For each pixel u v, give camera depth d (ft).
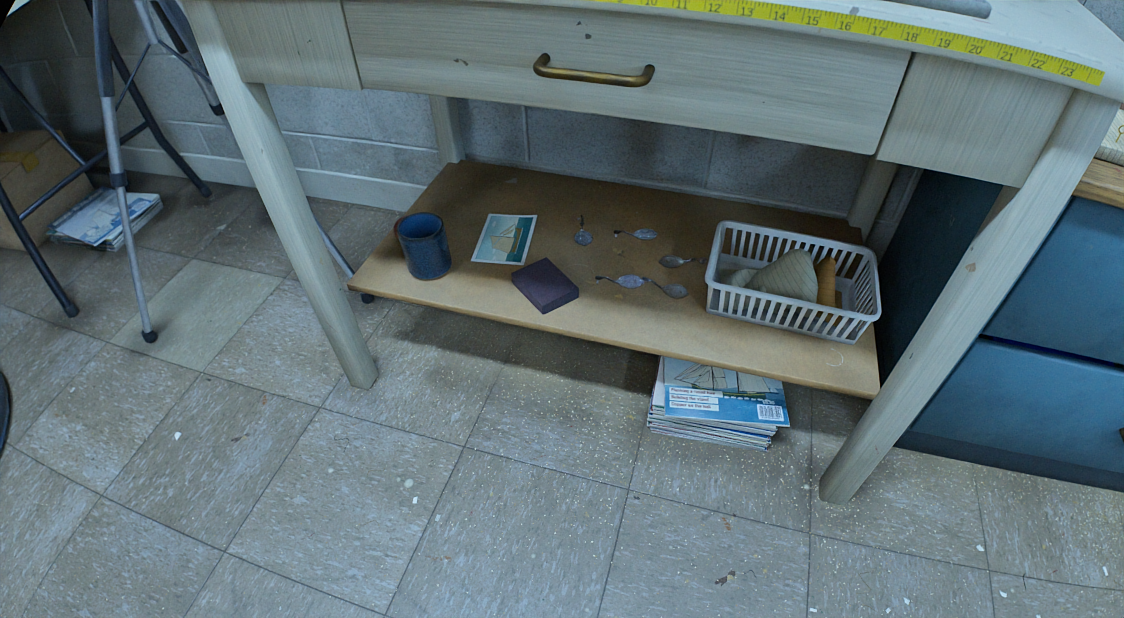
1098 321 2.169
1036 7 1.417
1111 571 2.624
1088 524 2.835
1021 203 1.558
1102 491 2.971
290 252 2.734
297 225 2.595
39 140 4.559
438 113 3.848
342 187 4.885
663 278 3.232
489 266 3.309
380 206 4.926
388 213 4.884
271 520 2.937
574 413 3.429
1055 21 1.336
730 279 3.096
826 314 2.745
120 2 4.059
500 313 3.038
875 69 1.441
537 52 1.682
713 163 3.799
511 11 1.610
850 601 2.641
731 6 1.358
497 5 1.608
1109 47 1.244
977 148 1.511
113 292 4.212
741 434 3.145
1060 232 1.964
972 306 1.866
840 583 2.705
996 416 2.741
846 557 2.797
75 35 4.424
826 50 1.446
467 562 2.803
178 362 3.707
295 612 2.607
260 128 2.234
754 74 1.551
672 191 4.046
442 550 2.845
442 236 3.073
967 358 2.535
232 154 5.017
